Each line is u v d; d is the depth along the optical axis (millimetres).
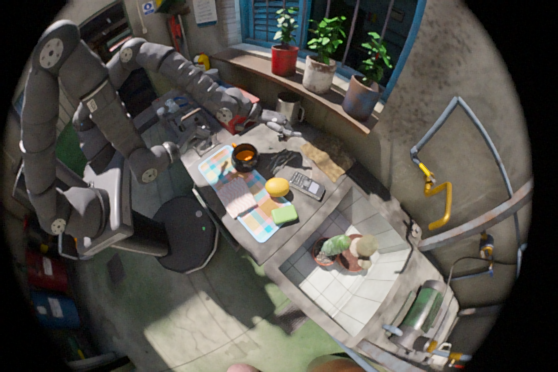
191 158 677
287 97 663
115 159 380
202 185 556
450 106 157
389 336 271
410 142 358
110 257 1026
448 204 168
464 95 107
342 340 292
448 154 241
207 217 1049
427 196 281
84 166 1179
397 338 216
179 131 769
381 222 513
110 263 990
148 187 1440
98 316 596
